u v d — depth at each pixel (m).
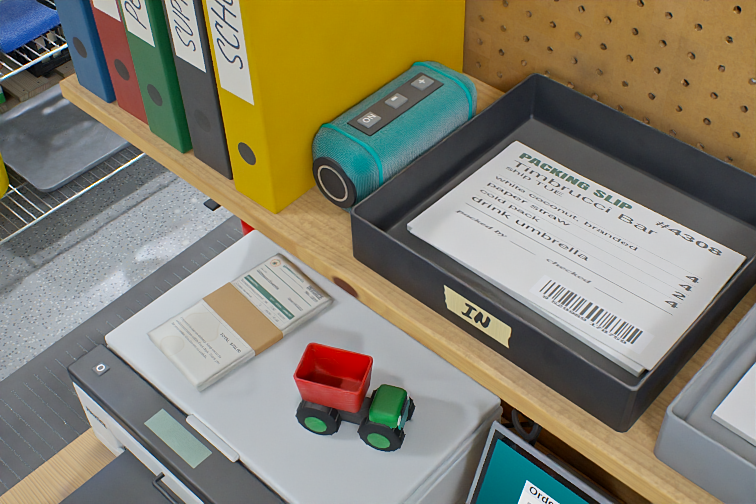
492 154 0.835
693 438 0.586
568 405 0.657
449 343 0.696
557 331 0.698
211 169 0.835
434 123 0.778
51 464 1.202
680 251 0.737
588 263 0.731
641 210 0.769
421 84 0.790
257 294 1.164
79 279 2.445
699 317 0.642
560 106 0.838
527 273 0.725
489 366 0.681
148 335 1.125
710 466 0.589
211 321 1.137
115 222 2.586
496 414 1.072
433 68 0.809
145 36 0.774
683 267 0.726
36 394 2.193
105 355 1.129
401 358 1.105
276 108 0.727
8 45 2.158
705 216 0.776
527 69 0.873
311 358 1.013
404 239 0.766
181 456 1.031
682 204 0.786
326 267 0.757
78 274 2.457
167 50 0.775
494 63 0.898
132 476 1.114
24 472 2.052
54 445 2.097
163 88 0.803
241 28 0.670
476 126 0.803
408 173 0.757
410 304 0.723
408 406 1.014
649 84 0.786
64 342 2.297
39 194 2.672
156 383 1.093
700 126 0.774
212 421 1.052
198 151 0.833
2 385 2.213
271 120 0.730
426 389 1.074
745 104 0.733
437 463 1.011
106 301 2.391
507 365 0.681
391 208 0.764
